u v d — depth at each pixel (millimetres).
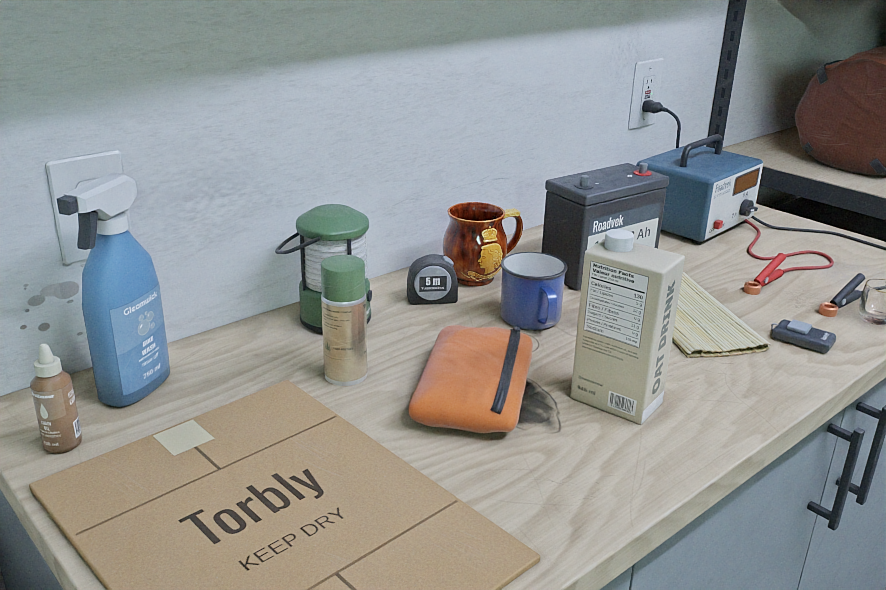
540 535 794
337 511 805
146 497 817
